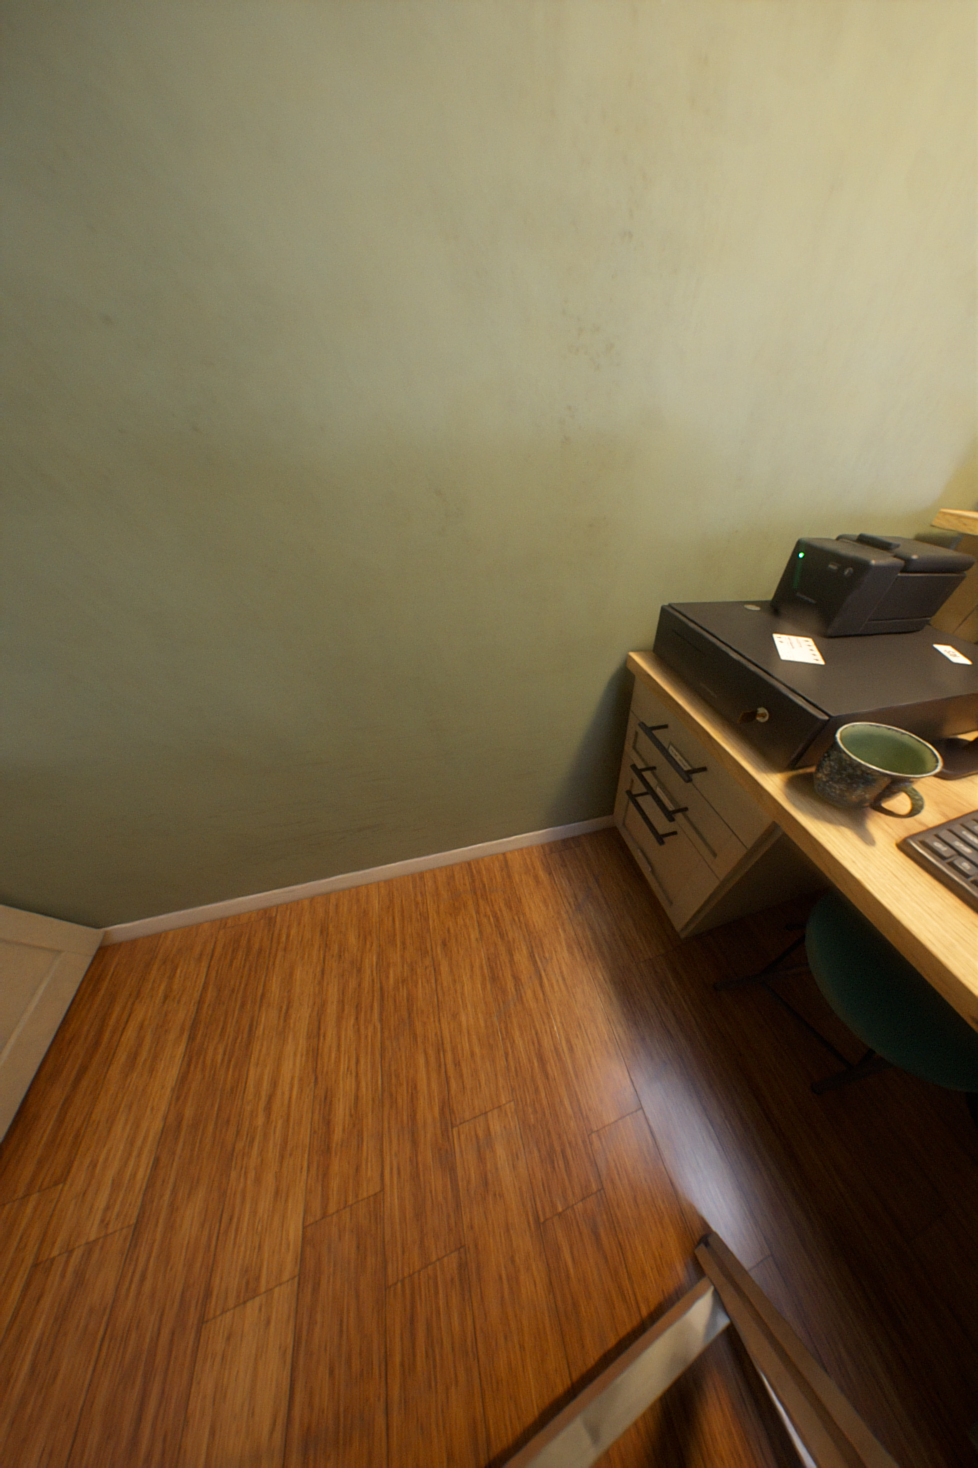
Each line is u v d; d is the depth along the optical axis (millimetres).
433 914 963
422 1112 691
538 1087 733
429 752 729
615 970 907
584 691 740
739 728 508
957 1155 720
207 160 252
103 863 675
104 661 445
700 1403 508
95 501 349
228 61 232
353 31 237
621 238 333
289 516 401
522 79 265
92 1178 598
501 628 580
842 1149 710
